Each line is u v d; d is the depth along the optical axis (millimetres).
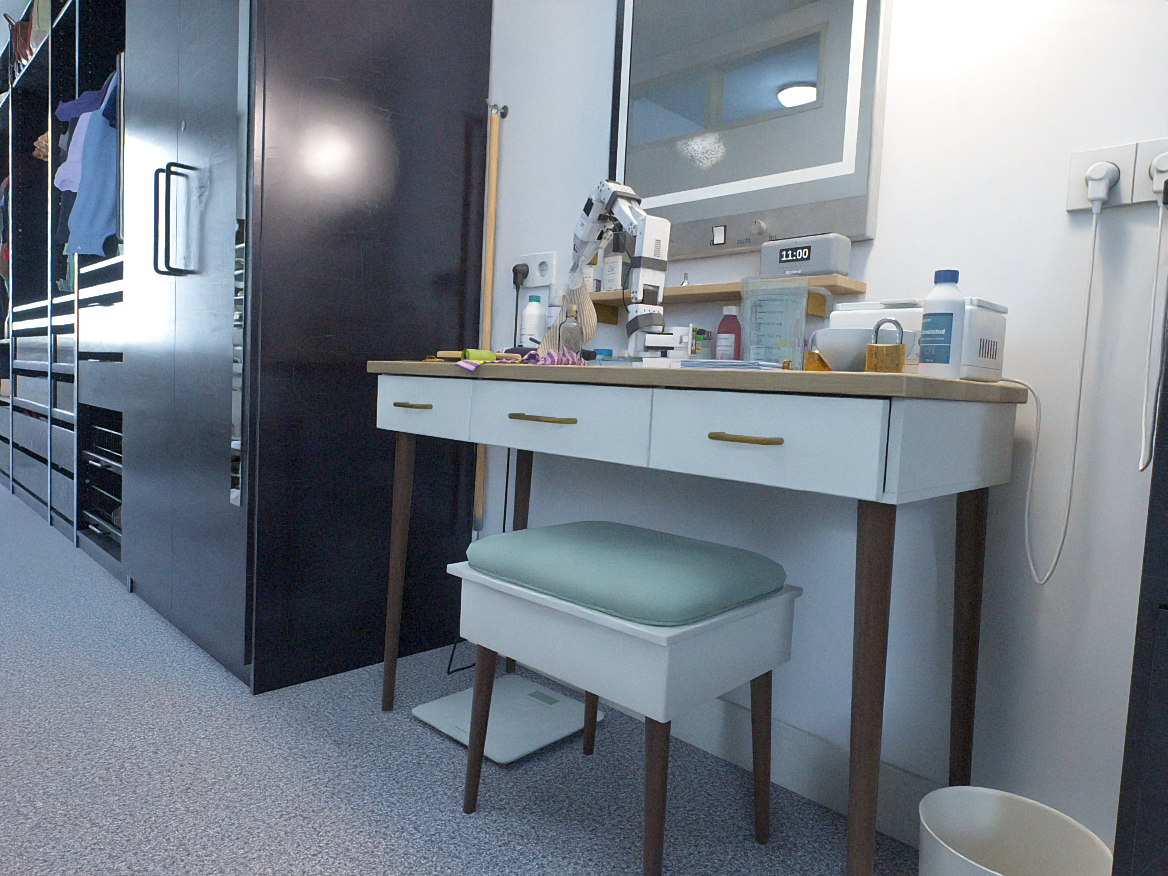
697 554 1126
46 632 1960
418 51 1799
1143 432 919
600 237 1405
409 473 1546
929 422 843
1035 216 1080
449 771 1366
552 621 1071
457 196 1911
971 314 958
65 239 2726
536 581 1071
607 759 1438
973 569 1071
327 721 1538
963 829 903
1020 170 1093
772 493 1390
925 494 852
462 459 1990
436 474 1935
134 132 2159
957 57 1152
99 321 2573
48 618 2066
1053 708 1071
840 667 1299
